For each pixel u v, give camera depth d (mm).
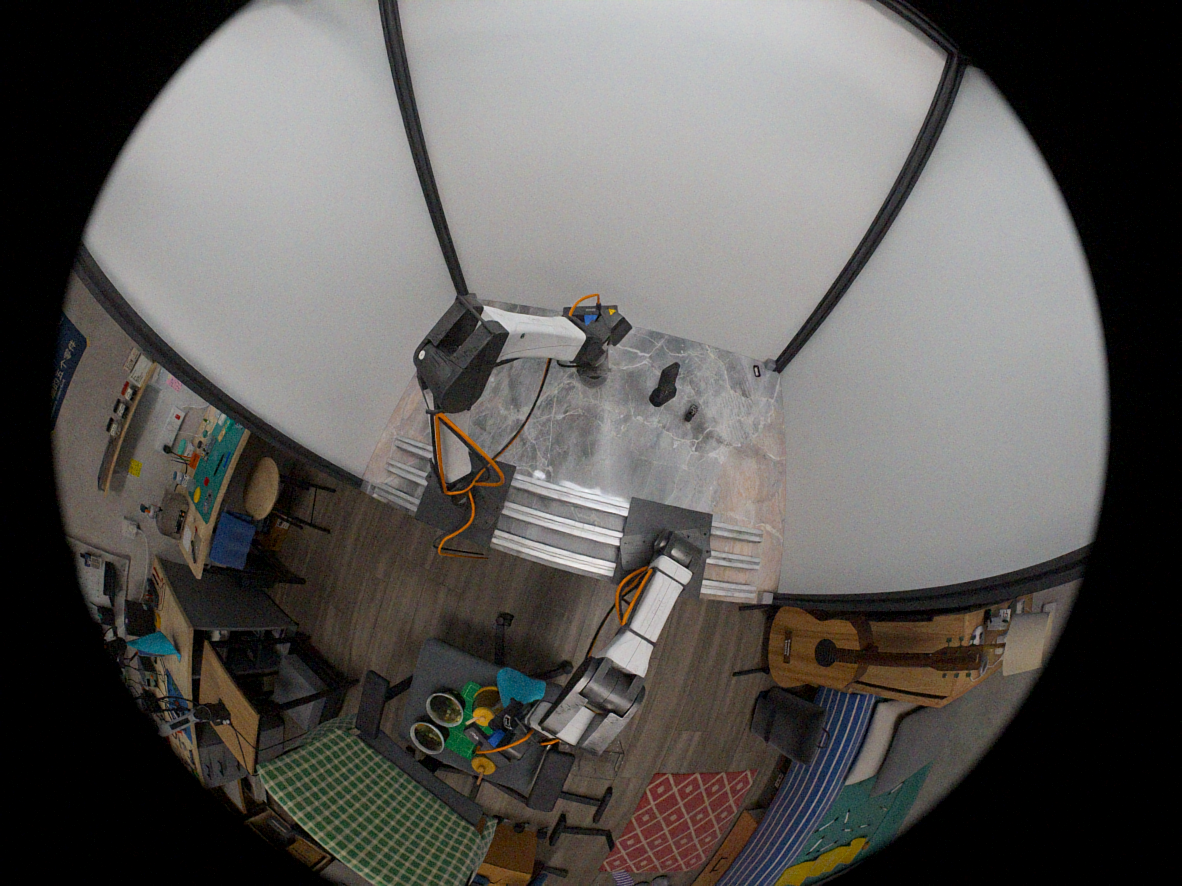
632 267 748
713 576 607
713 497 695
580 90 378
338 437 592
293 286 378
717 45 235
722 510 679
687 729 886
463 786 691
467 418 433
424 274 759
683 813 601
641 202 580
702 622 1147
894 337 380
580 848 490
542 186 595
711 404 815
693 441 763
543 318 448
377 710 464
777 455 744
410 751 735
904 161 239
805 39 154
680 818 583
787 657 843
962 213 161
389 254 600
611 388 832
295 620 1003
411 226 633
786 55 200
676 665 1055
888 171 279
